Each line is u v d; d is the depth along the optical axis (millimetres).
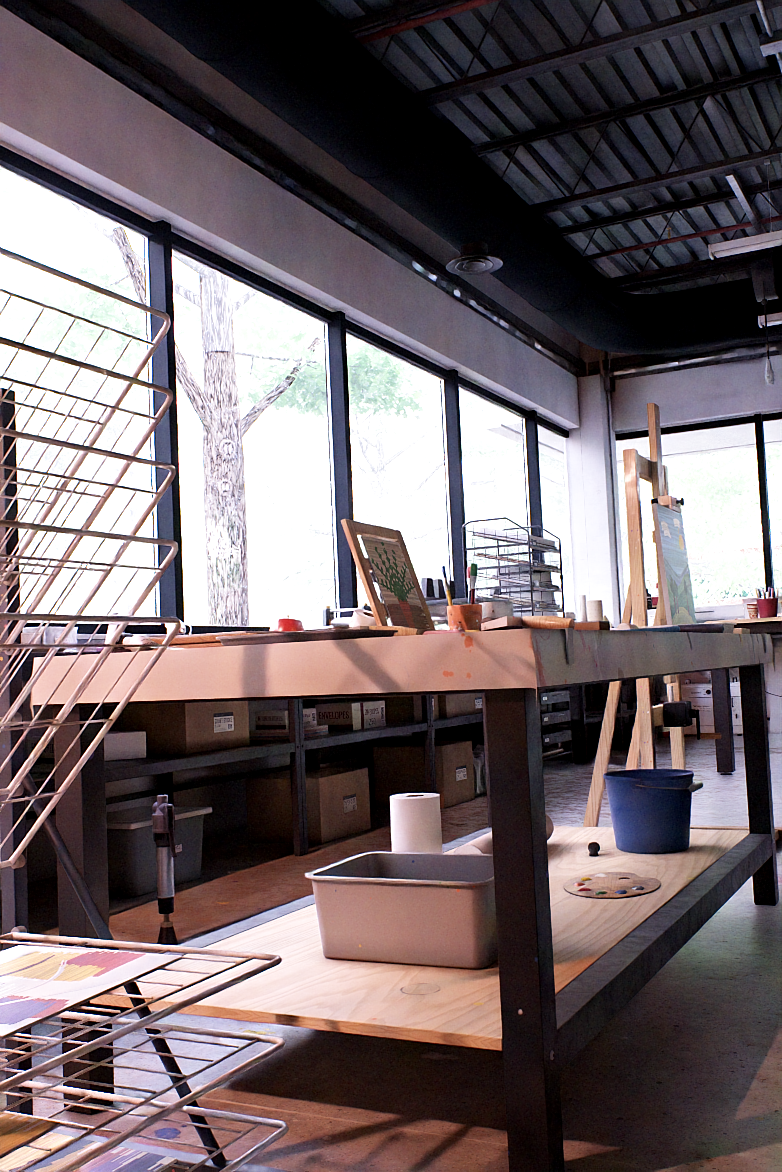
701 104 6933
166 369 5225
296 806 4514
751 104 6885
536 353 9605
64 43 4678
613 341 8381
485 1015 1706
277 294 6211
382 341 7301
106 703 1936
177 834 3998
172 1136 1816
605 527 10401
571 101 6746
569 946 2092
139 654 1880
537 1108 1570
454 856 2243
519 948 1590
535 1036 1575
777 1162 1626
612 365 10789
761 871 3271
